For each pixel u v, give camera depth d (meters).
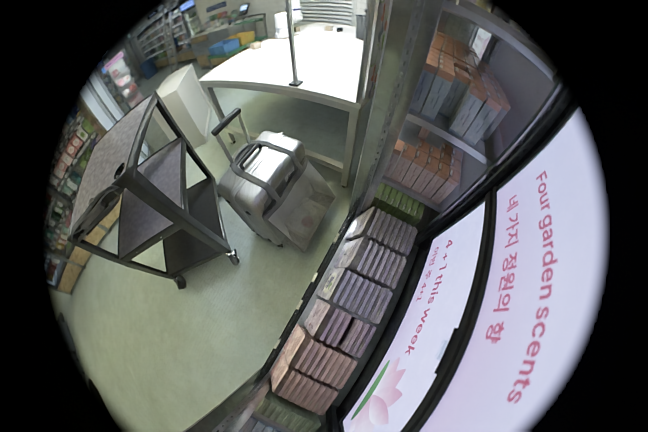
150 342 1.087
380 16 0.394
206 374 1.058
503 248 0.286
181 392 0.963
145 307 1.192
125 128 0.489
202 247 1.194
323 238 1.429
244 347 1.158
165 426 0.761
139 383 0.901
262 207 0.855
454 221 0.586
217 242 1.055
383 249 0.764
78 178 0.739
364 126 1.830
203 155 1.719
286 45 1.167
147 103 0.542
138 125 0.475
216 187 1.455
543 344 0.105
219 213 1.285
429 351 0.369
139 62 3.077
